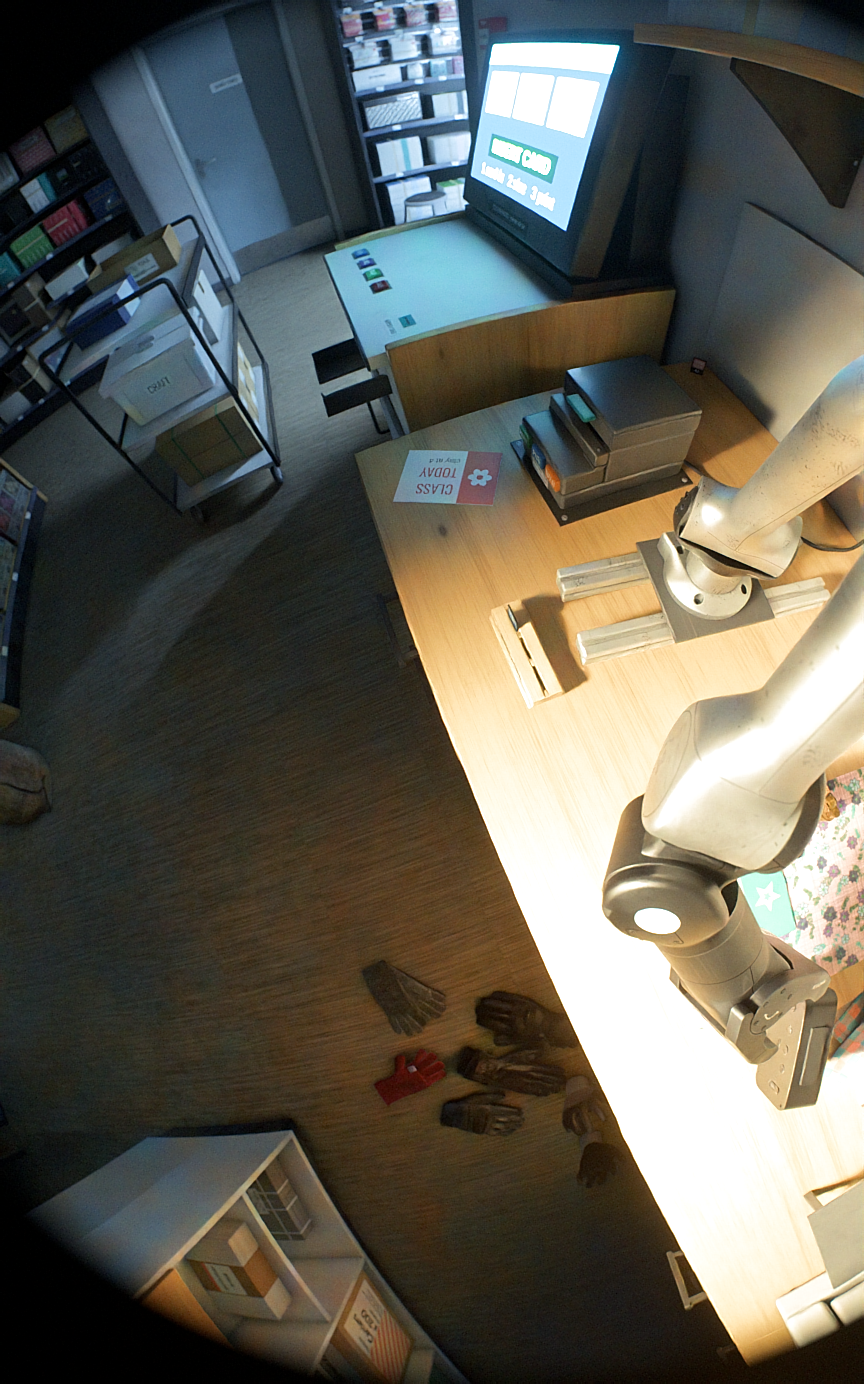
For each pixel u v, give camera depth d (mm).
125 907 1235
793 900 419
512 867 451
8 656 1510
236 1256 488
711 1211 296
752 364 596
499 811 470
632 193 503
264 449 1682
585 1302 716
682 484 596
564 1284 757
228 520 1752
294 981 1169
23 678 1562
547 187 528
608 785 474
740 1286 240
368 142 2033
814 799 168
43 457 2142
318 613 1573
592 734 493
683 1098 355
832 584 542
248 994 1150
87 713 1487
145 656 1557
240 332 2332
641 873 212
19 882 1246
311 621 1564
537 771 482
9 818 1210
